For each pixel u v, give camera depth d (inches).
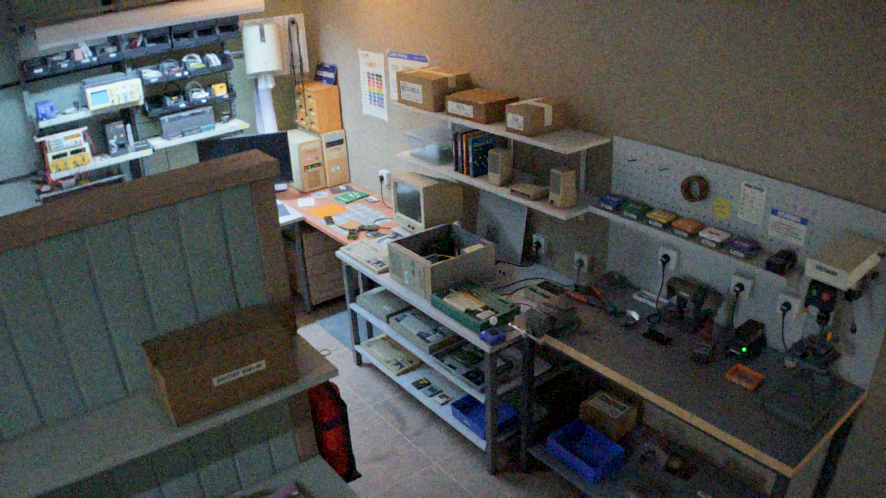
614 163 116.62
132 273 53.65
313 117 188.23
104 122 159.14
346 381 157.44
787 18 84.36
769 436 82.14
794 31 84.15
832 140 84.44
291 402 67.31
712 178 101.34
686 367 97.58
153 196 52.26
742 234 99.70
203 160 176.69
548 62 123.20
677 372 96.63
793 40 84.70
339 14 177.20
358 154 190.33
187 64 167.15
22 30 121.64
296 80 199.64
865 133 80.23
